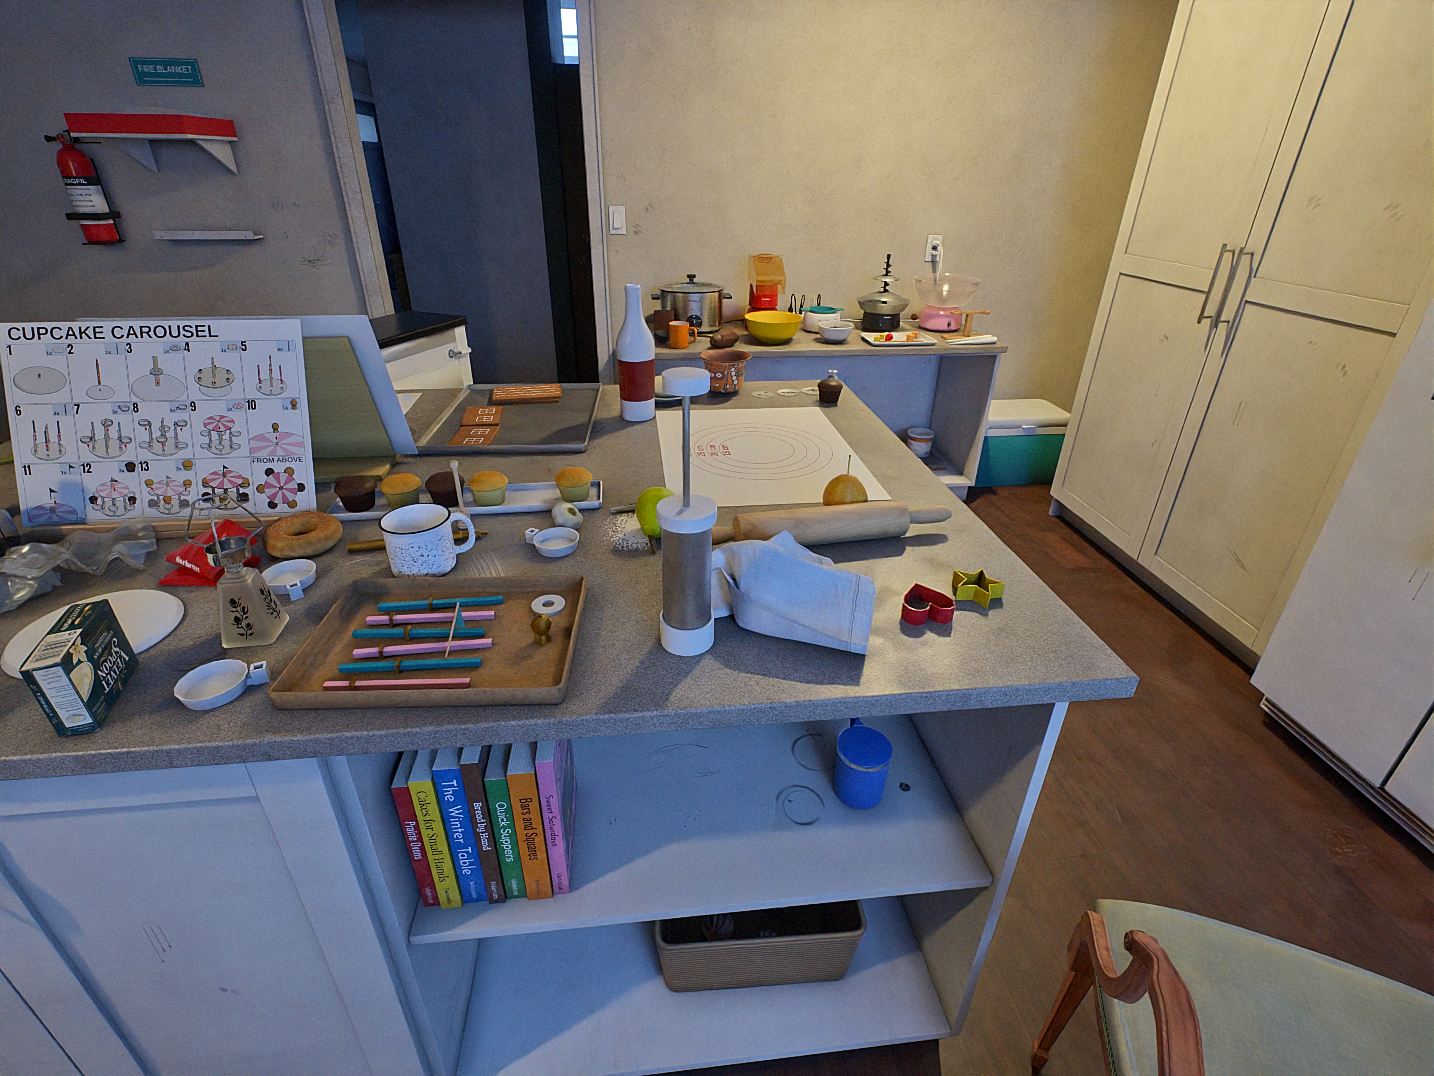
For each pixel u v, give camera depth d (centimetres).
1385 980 91.8
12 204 276.4
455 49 361.5
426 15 353.7
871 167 305.0
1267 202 201.2
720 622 85.6
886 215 314.9
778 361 338.1
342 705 71.0
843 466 129.7
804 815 109.8
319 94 271.0
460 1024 114.9
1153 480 250.0
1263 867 158.3
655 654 79.9
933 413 357.0
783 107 290.6
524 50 365.0
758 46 279.7
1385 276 171.4
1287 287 196.2
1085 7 286.1
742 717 73.1
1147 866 158.2
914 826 108.2
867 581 87.0
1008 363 354.6
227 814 75.7
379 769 84.8
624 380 147.3
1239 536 216.1
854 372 344.9
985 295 337.0
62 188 275.8
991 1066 122.8
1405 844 164.0
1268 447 205.0
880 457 134.2
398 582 89.7
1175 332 237.9
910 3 278.7
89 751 66.1
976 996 133.2
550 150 387.4
